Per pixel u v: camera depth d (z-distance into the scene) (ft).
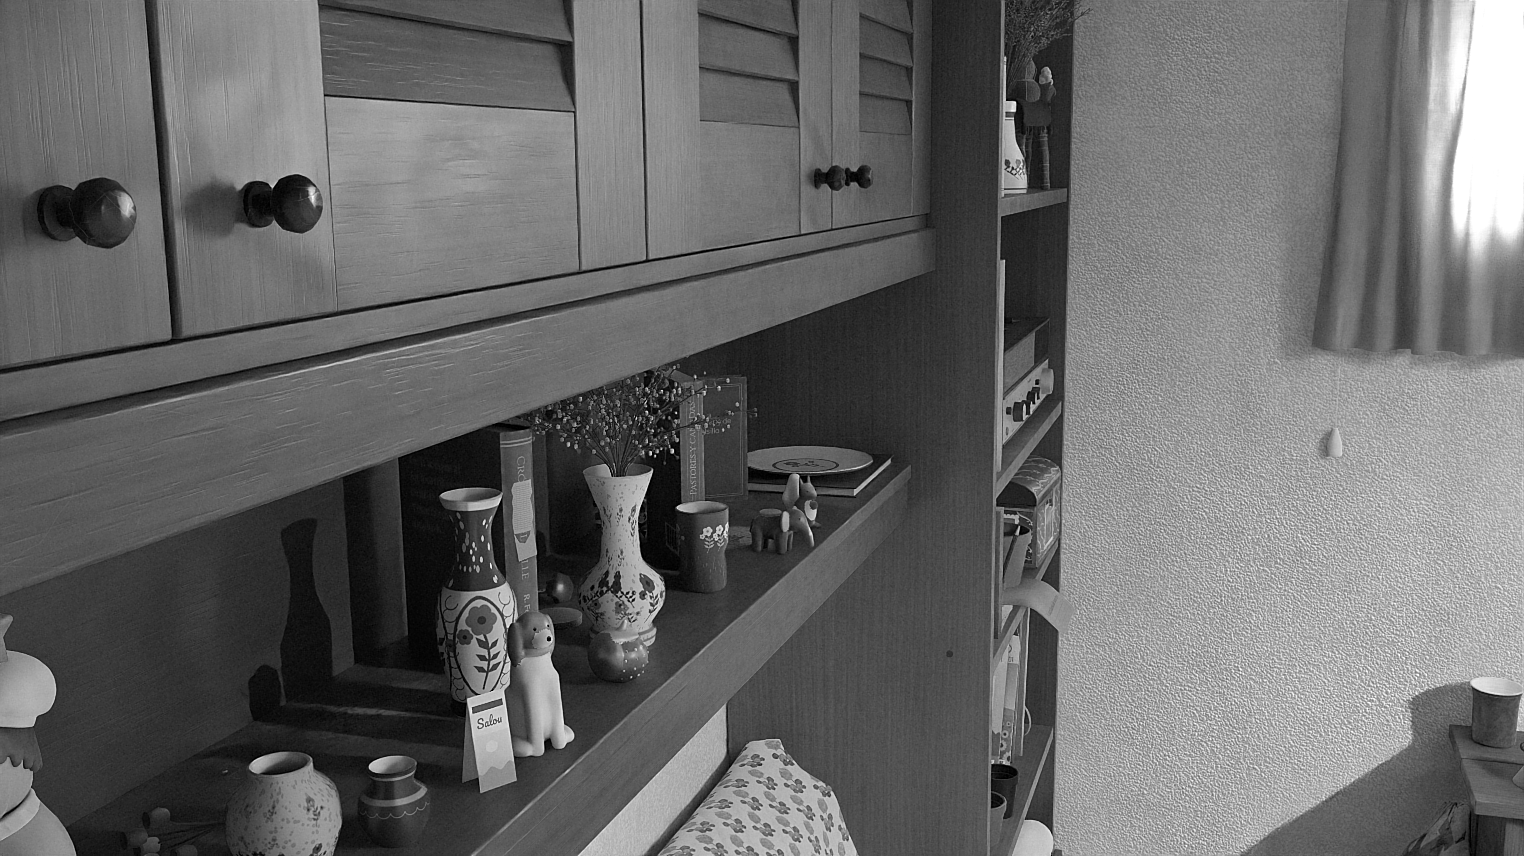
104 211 1.759
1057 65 9.089
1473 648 9.052
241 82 2.127
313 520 4.027
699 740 7.173
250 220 2.155
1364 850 9.473
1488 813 8.014
